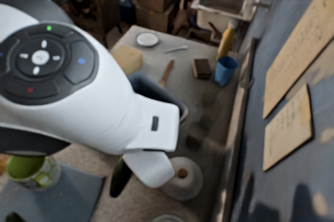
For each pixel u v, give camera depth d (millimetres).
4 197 489
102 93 149
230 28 740
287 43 411
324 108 228
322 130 219
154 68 806
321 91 245
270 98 404
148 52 866
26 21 201
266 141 351
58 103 129
